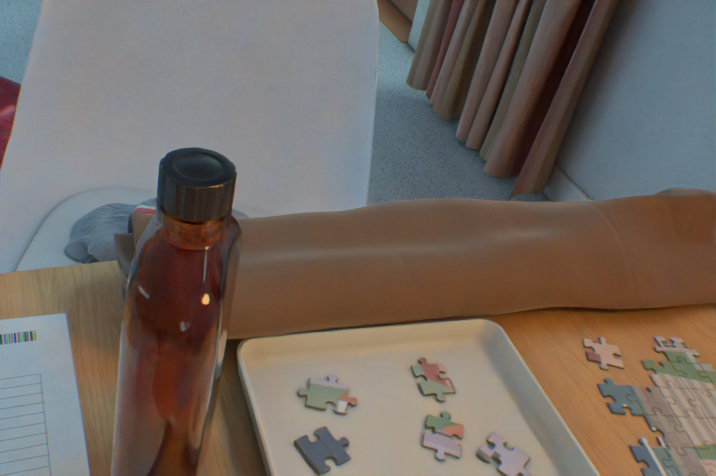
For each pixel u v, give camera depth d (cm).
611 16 203.5
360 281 54.6
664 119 194.3
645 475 53.1
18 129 108.1
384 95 266.2
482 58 231.0
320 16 112.3
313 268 53.7
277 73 115.5
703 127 184.5
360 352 56.3
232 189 33.4
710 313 69.7
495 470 50.6
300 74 115.4
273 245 56.2
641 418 57.5
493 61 230.0
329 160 117.7
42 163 111.7
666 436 56.4
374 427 51.4
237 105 117.2
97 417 48.2
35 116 110.3
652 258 67.0
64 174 113.5
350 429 50.8
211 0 111.6
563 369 60.0
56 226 104.6
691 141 187.6
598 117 214.2
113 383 50.5
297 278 52.9
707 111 183.3
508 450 51.7
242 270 52.2
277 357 54.1
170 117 117.3
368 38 111.2
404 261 56.5
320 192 118.5
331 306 53.8
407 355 57.3
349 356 55.9
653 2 195.9
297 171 119.3
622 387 59.5
